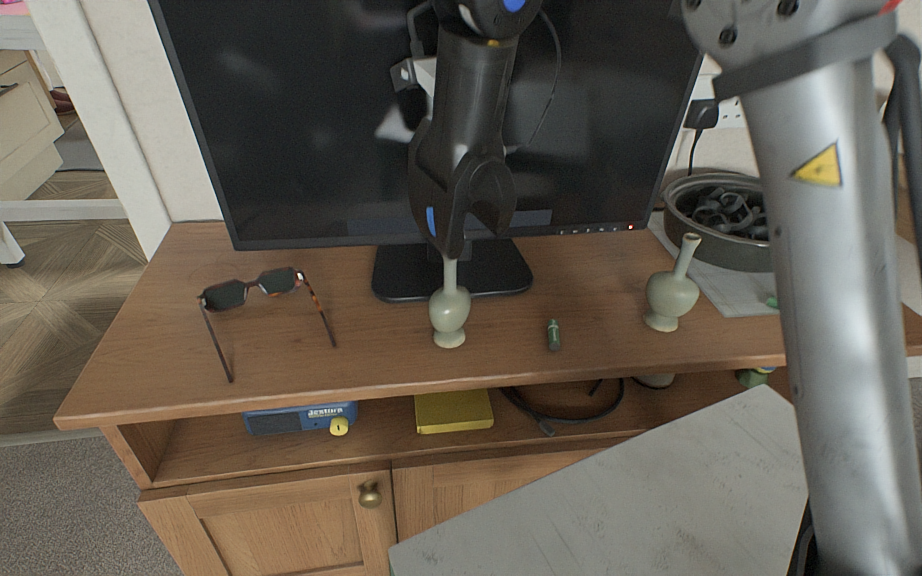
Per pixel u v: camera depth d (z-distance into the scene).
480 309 0.730
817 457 0.270
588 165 0.708
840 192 0.225
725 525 0.456
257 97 0.596
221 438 0.773
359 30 0.565
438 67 0.426
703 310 0.738
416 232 0.741
